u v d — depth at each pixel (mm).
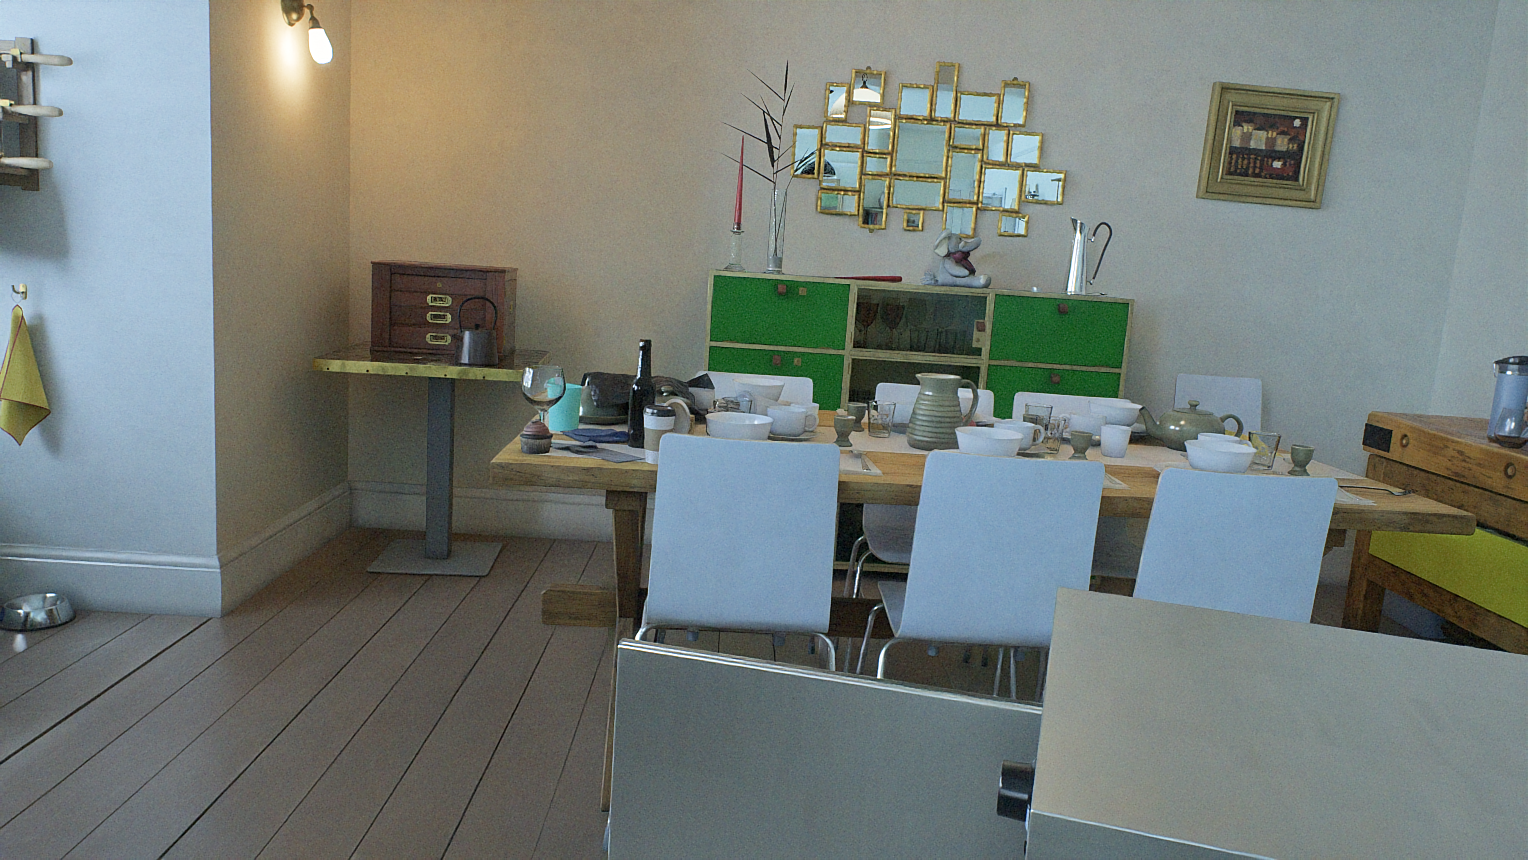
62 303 3050
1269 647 955
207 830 2075
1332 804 669
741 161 3862
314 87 3676
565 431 2354
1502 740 785
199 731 2473
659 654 1186
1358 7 4038
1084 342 3835
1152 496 2109
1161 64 4056
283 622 3185
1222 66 4062
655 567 2068
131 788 2208
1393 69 4077
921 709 1123
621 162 4073
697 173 4086
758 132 4066
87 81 2955
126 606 3175
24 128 2958
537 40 3995
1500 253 3951
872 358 3828
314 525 3870
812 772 1162
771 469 2001
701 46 4011
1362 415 4292
